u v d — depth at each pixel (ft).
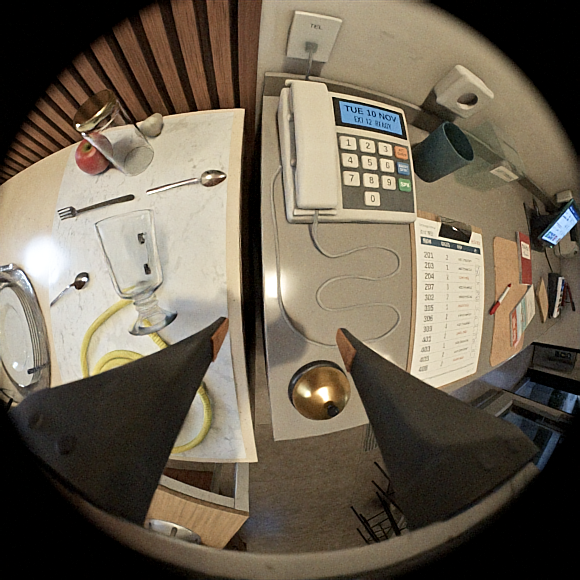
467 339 1.018
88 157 0.631
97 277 0.815
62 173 0.744
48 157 0.698
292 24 0.419
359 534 4.223
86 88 0.446
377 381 0.197
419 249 0.949
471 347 1.027
